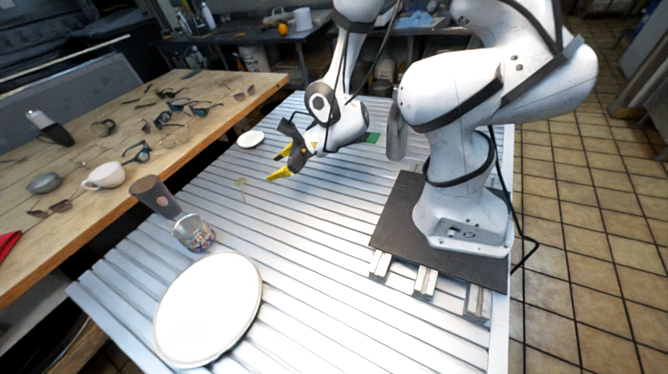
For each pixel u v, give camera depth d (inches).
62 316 39.36
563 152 71.72
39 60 118.61
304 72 88.08
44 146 50.76
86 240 31.13
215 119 46.98
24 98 55.65
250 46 95.13
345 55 20.42
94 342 39.40
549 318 44.42
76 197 36.00
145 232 31.08
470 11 12.84
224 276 24.59
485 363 17.02
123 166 40.12
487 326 18.51
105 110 60.18
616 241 51.94
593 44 116.04
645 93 71.36
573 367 39.41
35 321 31.71
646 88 70.54
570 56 11.19
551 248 53.04
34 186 38.18
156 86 67.20
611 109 79.41
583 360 39.80
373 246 22.66
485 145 16.25
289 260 25.40
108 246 48.47
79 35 112.42
